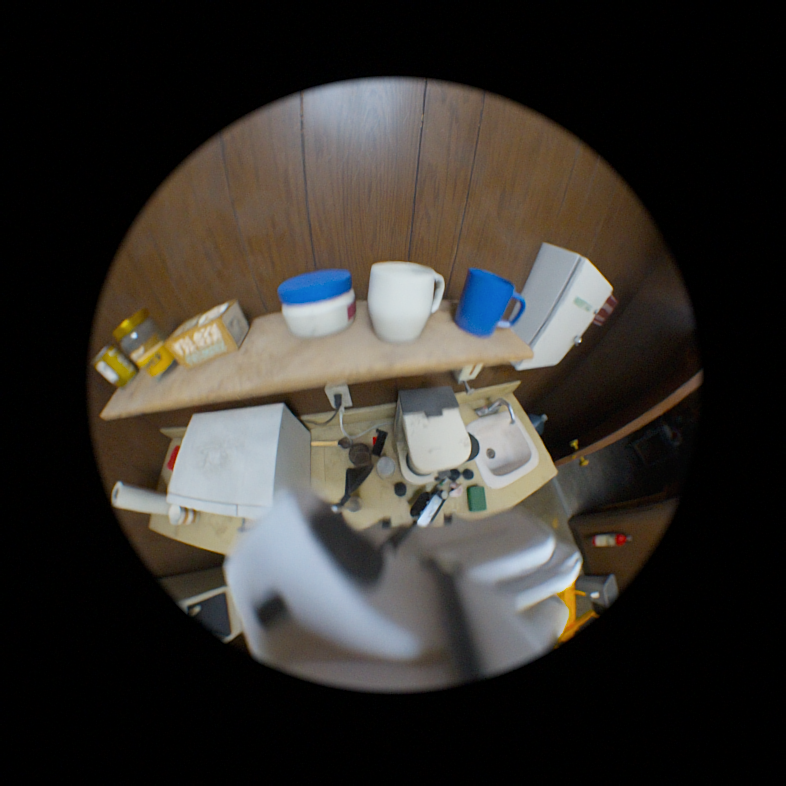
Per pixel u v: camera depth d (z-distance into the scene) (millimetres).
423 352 208
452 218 204
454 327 260
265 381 161
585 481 1136
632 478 942
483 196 167
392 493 515
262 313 265
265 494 268
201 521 291
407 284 149
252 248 168
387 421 705
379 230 211
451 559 61
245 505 241
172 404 128
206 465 268
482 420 722
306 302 174
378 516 459
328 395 483
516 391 920
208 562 337
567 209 151
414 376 553
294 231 175
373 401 618
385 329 197
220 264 160
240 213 117
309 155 89
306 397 511
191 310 186
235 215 116
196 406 386
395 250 244
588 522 665
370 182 143
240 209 112
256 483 279
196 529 261
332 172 119
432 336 235
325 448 604
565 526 866
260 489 272
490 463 710
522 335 389
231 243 145
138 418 265
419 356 202
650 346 343
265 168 81
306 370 176
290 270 224
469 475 541
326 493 493
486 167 122
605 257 229
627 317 467
